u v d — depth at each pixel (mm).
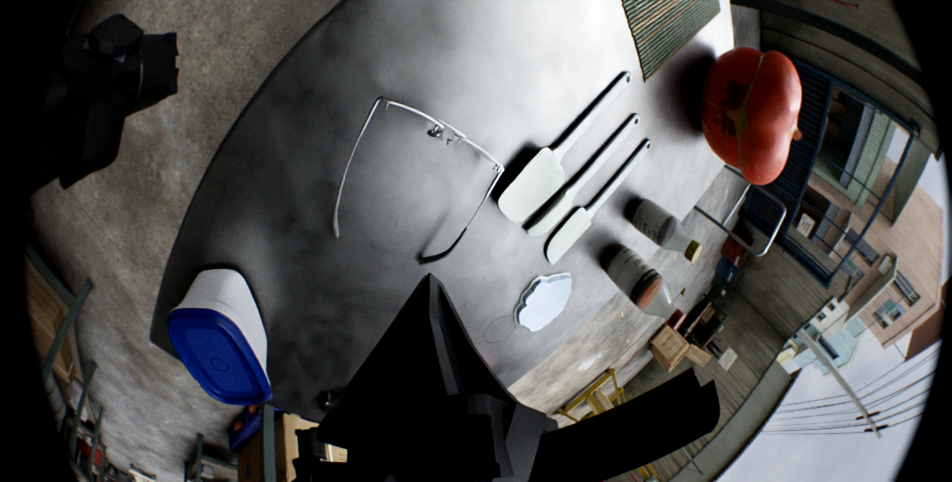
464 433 56
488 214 339
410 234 307
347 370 375
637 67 312
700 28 313
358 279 306
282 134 193
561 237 406
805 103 1393
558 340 605
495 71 250
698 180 553
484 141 287
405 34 198
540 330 541
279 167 206
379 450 78
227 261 216
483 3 207
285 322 286
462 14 207
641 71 318
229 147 171
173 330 139
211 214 186
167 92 106
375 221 280
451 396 58
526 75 264
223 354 181
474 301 409
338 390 389
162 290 177
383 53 200
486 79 251
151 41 65
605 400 3855
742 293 4496
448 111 254
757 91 252
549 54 260
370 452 79
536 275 440
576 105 308
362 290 316
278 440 1009
